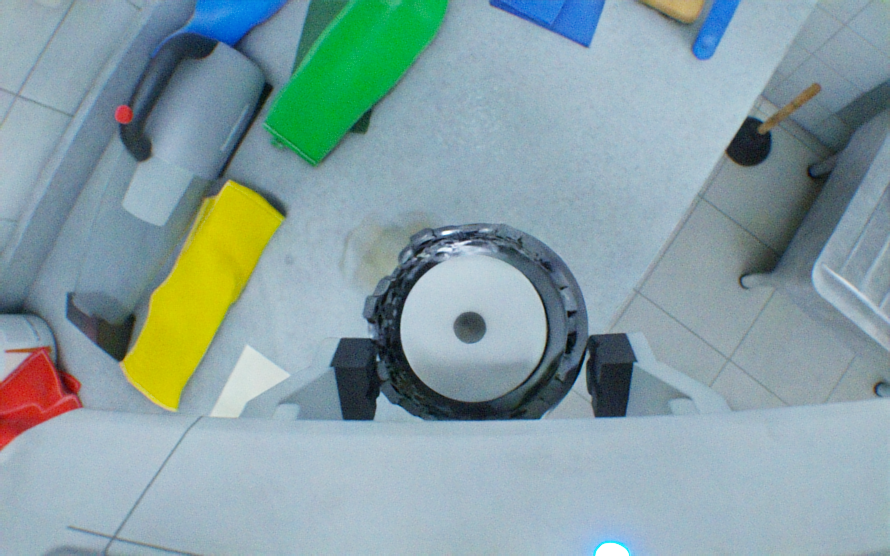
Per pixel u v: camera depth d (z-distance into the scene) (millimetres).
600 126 548
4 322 582
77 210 646
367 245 582
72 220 647
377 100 565
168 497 90
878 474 83
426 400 152
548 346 151
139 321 626
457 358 143
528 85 560
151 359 596
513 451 98
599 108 548
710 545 76
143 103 469
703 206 1389
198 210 615
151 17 572
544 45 558
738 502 83
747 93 524
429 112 575
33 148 564
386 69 548
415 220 575
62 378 637
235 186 561
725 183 1380
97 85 577
